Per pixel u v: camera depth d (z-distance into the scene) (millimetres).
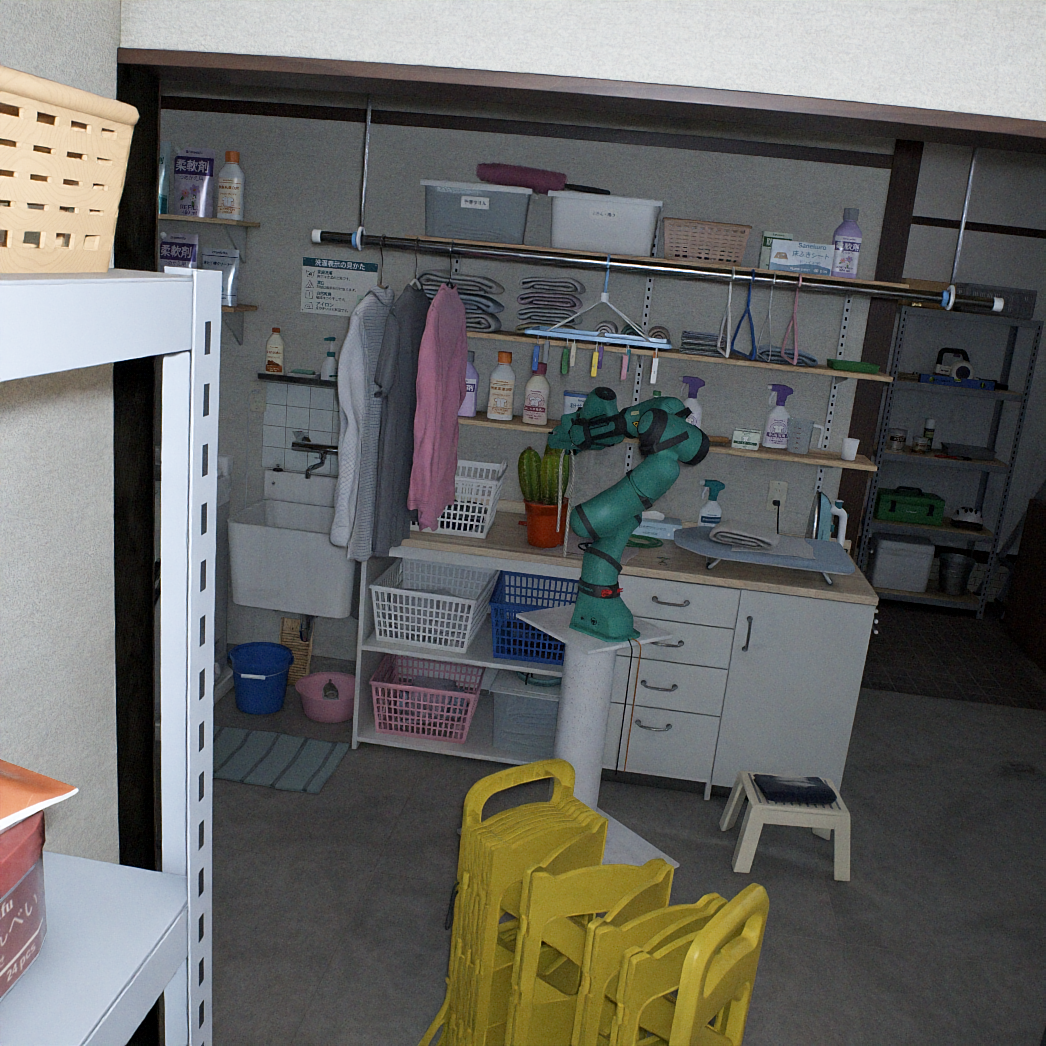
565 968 2200
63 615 1365
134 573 1556
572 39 1246
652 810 3634
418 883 3078
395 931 2846
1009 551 6513
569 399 3801
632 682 3648
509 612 4119
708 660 3593
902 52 1202
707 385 3926
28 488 1248
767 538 3569
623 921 1914
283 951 2715
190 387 653
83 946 653
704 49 1230
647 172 3768
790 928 3023
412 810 3483
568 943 2025
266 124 3897
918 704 4810
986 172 5998
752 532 3602
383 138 3856
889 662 5333
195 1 1289
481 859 2066
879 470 6064
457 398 2908
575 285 3691
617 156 3768
